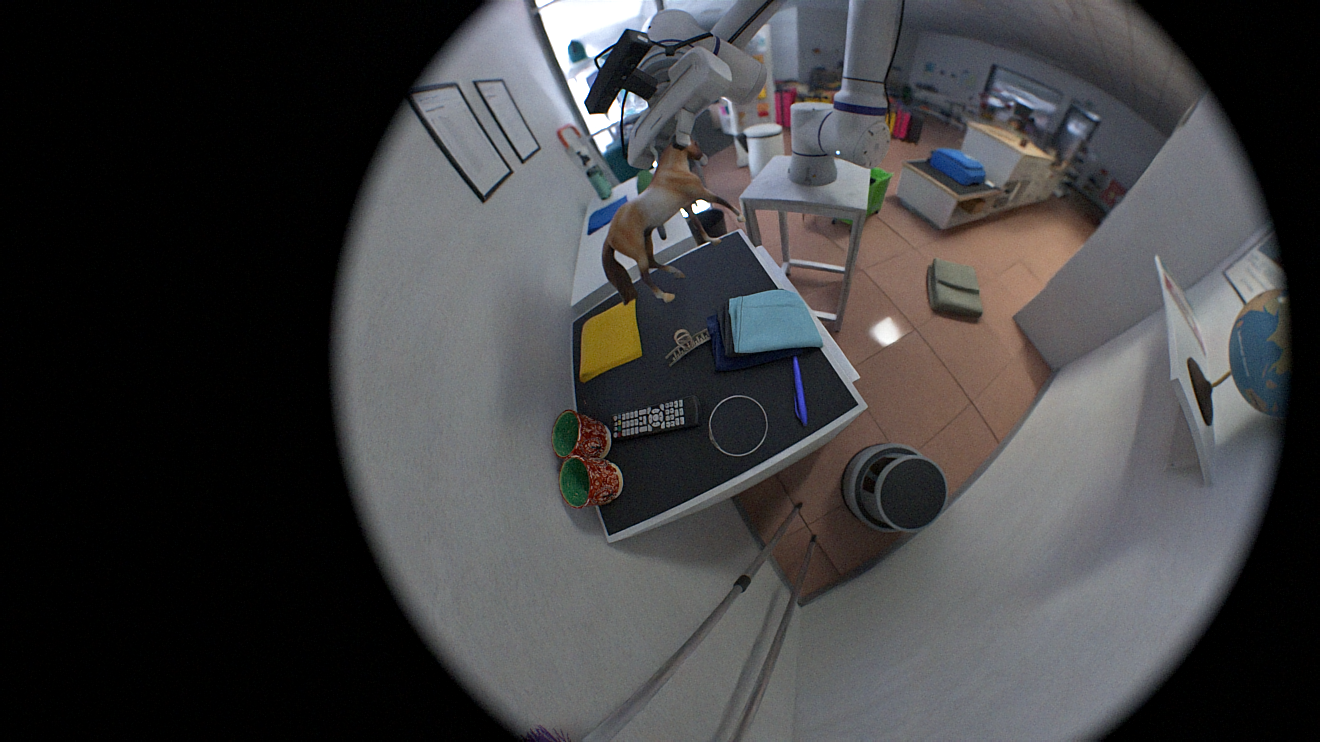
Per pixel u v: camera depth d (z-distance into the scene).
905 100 6.157
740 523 0.922
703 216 1.605
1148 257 0.484
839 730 0.154
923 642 0.340
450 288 0.128
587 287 0.514
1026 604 0.262
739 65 0.228
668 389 0.397
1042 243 2.108
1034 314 1.370
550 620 0.095
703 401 0.390
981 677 0.162
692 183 0.228
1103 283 0.801
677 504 0.316
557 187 0.512
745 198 0.744
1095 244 0.755
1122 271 0.661
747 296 0.459
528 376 0.285
